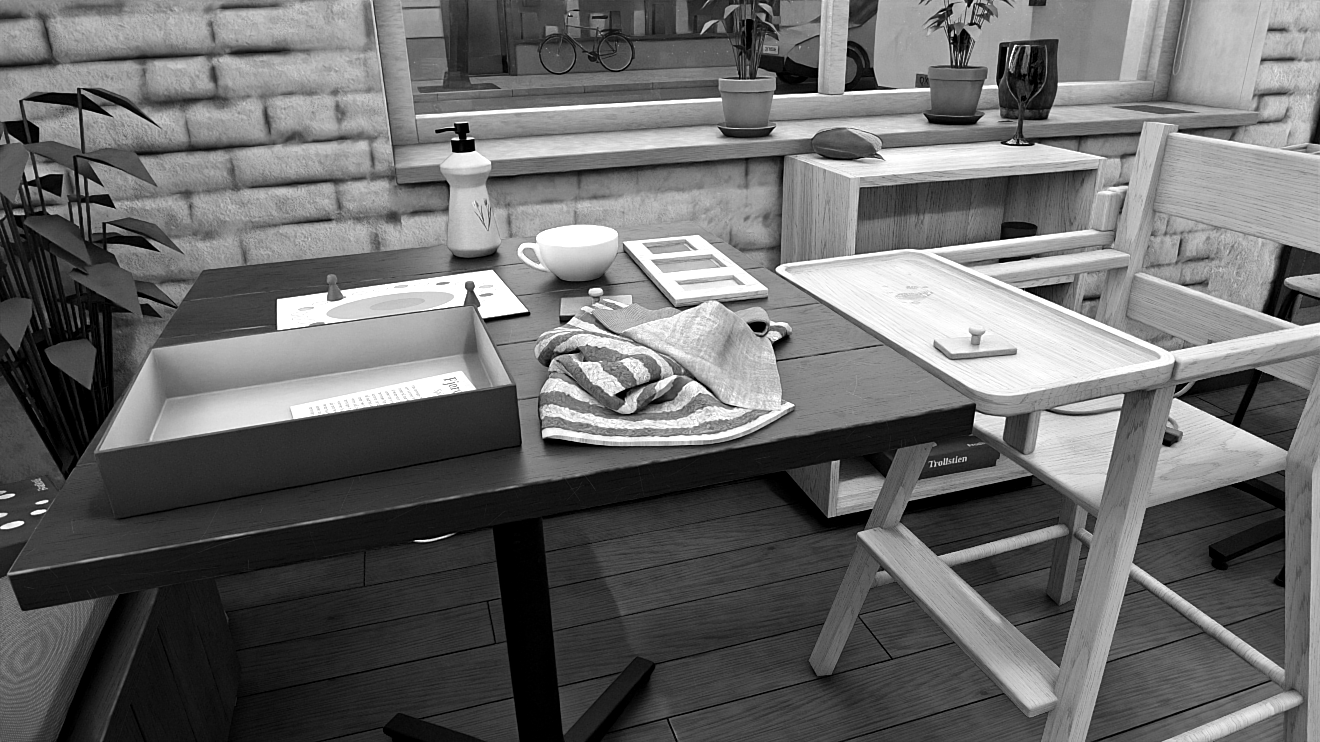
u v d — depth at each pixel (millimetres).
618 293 975
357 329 758
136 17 1334
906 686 1398
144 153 1417
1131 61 2416
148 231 1245
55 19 1301
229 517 554
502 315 903
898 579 1170
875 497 1812
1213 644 1463
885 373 749
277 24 1395
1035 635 1502
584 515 1899
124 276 1167
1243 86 2096
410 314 770
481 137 1815
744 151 1695
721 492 1977
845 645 1493
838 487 1853
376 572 1717
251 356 734
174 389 721
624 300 929
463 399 608
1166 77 2293
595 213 1687
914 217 1871
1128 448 861
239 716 1362
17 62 1309
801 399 704
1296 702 1085
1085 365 788
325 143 1493
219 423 677
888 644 1492
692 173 1716
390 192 1554
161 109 1402
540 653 1051
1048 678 979
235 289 1025
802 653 1478
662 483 622
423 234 1599
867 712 1348
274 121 1451
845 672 1432
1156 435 845
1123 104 2230
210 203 1470
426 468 610
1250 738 1269
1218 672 1400
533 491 591
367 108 1487
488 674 1446
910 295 984
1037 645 1478
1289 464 998
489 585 1672
